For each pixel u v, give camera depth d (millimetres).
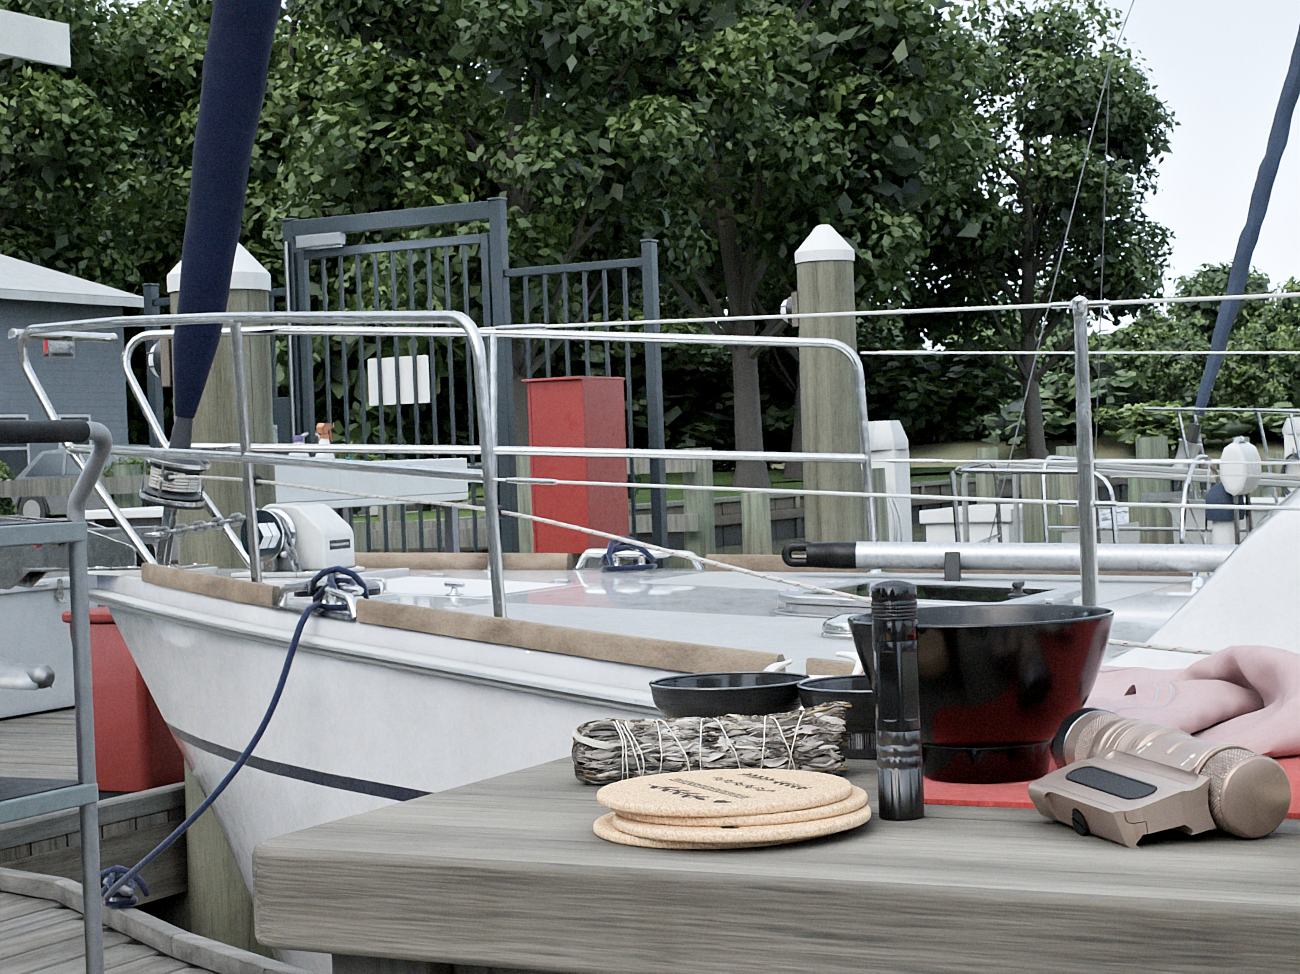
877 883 755
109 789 6917
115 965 4637
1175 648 3142
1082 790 835
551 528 9353
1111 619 953
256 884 877
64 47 9958
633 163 40436
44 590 9701
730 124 42869
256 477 5161
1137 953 712
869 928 754
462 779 4350
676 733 1001
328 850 860
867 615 1005
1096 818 816
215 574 5850
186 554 6679
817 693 1059
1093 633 937
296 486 4994
